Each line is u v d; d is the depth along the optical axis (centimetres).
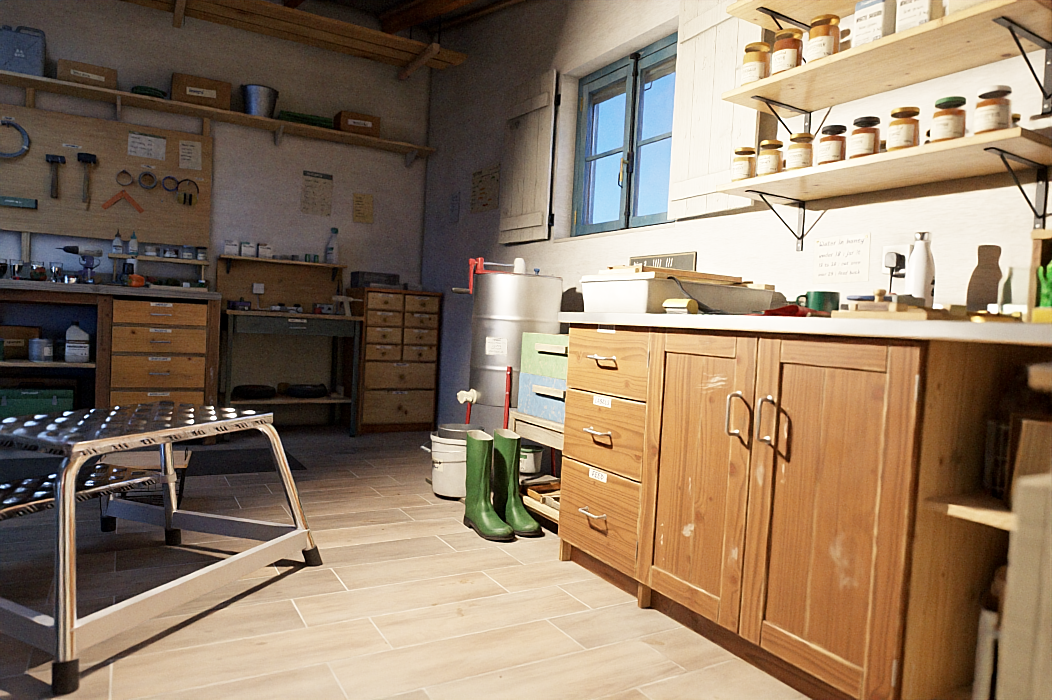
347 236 504.2
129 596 189.9
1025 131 148.7
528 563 234.3
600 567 224.2
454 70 490.0
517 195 391.2
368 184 509.6
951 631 141.0
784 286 239.4
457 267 476.2
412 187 526.9
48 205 408.4
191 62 446.1
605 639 180.0
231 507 280.8
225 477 330.1
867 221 212.9
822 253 226.4
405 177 523.6
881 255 208.7
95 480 216.4
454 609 193.8
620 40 323.7
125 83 428.3
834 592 145.4
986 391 142.1
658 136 315.8
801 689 157.1
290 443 423.3
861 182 200.2
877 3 182.6
